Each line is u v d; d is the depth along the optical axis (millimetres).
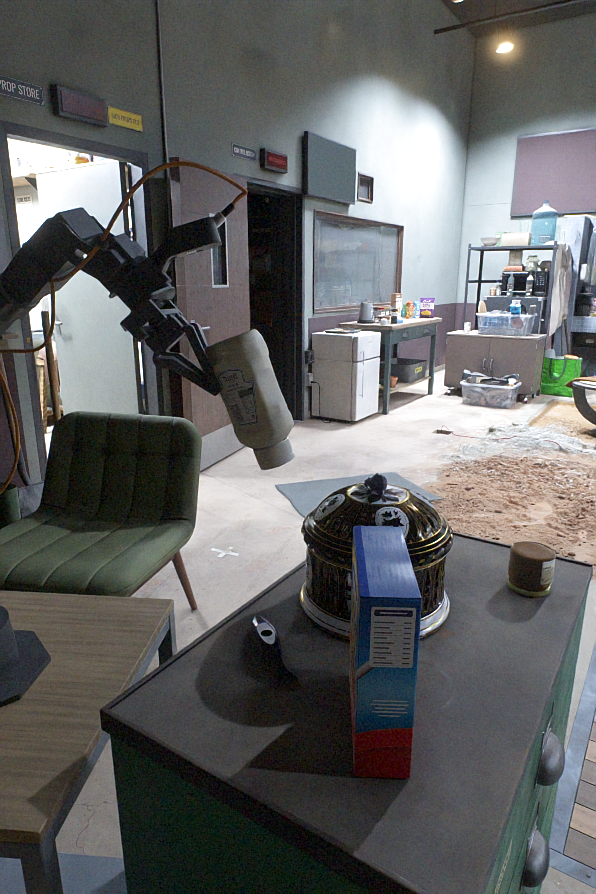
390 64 6131
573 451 4644
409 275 7365
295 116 4901
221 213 597
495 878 576
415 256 7432
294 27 4712
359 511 840
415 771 618
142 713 700
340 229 7548
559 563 1067
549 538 3112
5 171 2959
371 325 5808
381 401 6647
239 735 666
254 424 621
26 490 3052
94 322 4208
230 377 614
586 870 1389
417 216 7296
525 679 759
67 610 1022
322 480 4041
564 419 5966
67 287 4292
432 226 7750
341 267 7666
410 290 7462
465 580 1007
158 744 649
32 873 629
